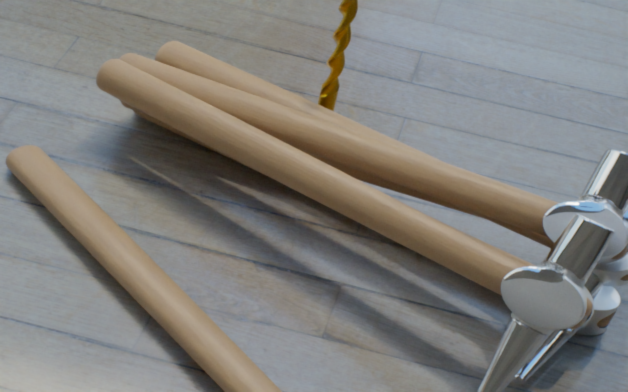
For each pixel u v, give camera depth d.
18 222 0.631
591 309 0.551
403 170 0.608
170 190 0.667
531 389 0.590
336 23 0.827
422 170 0.605
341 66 0.665
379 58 0.800
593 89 0.807
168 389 0.559
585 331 0.621
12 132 0.687
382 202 0.590
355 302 0.619
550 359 0.608
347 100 0.758
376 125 0.742
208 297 0.608
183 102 0.641
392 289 0.631
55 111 0.708
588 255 0.546
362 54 0.801
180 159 0.690
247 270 0.627
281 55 0.787
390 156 0.612
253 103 0.645
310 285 0.625
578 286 0.549
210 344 0.561
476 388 0.586
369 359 0.590
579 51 0.842
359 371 0.583
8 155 0.652
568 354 0.612
